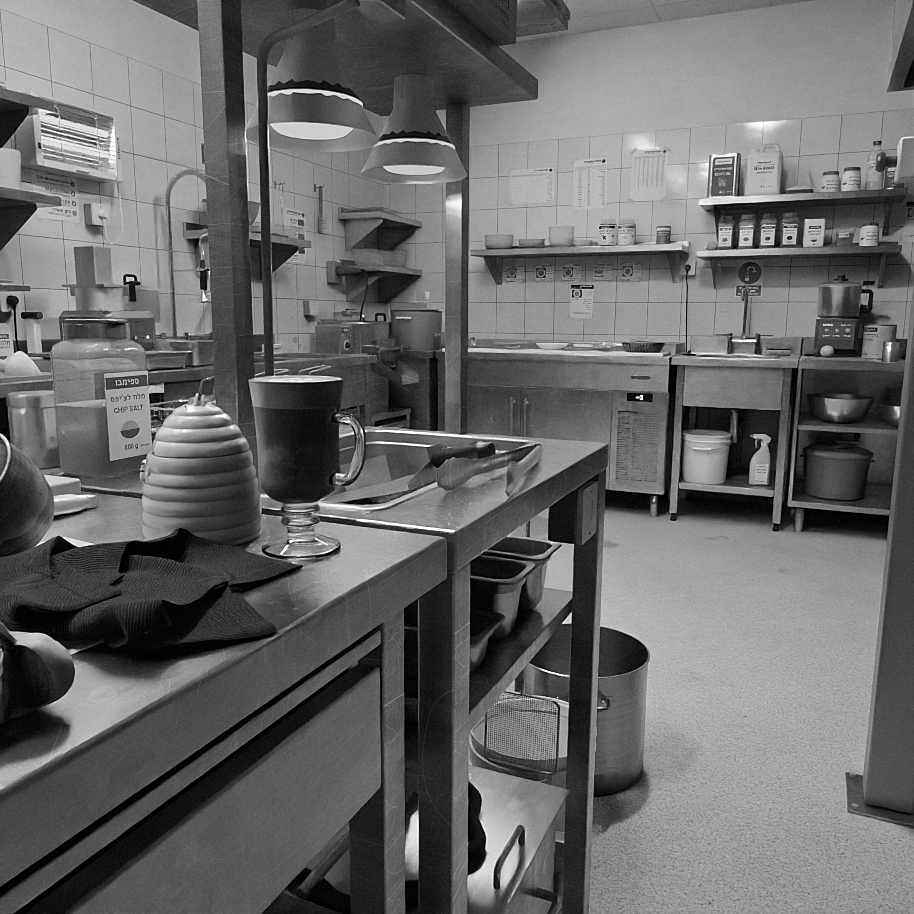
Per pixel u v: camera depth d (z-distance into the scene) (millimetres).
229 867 472
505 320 5318
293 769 526
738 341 4634
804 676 2501
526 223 5159
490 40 1058
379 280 5549
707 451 4304
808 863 1639
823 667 2566
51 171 3129
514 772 1549
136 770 398
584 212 4998
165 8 885
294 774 527
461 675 787
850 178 4173
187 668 450
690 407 4842
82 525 755
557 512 1197
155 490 674
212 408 696
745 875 1602
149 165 3621
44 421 1026
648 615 3007
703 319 4809
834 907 1517
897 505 1703
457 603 764
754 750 2068
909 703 1754
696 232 4749
